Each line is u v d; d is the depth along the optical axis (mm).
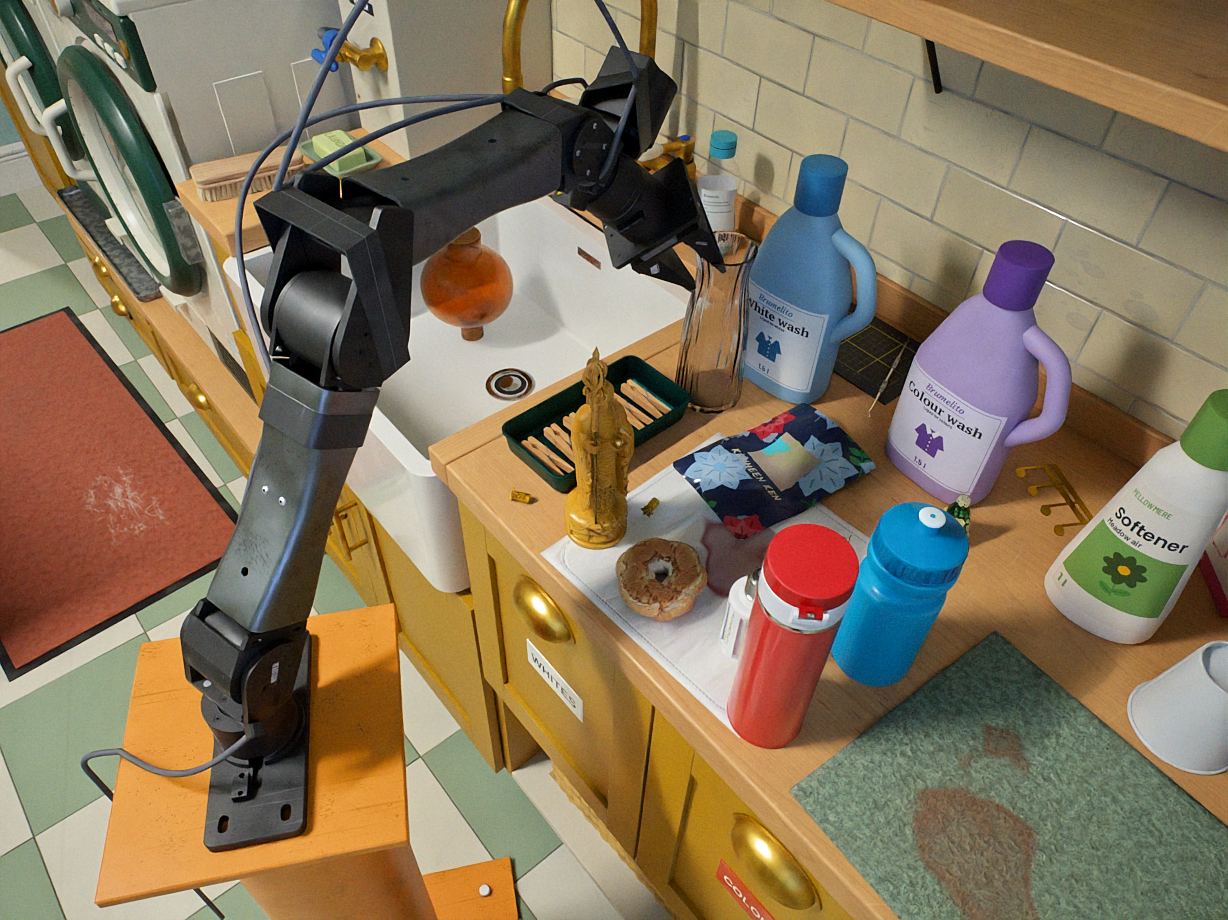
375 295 571
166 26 1291
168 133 1377
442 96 695
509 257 1606
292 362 612
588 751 1090
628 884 1420
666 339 1140
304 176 570
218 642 639
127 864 674
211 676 649
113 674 1788
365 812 706
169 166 1468
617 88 754
